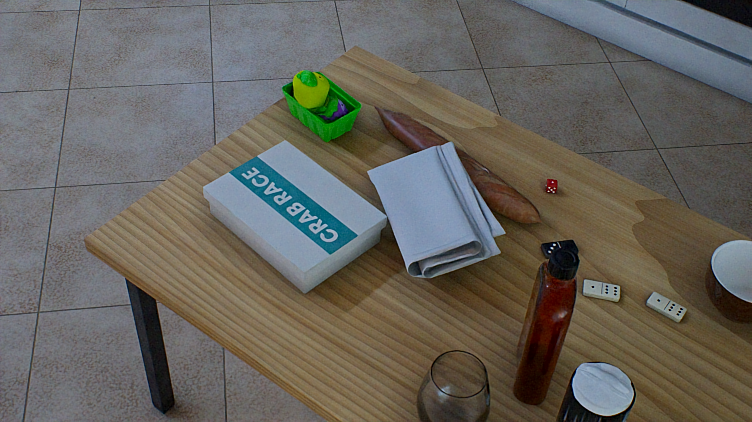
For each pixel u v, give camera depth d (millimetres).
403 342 1145
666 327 1183
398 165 1322
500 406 1086
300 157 1303
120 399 1550
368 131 1429
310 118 1392
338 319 1166
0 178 1909
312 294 1192
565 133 2105
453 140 1424
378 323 1164
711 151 2086
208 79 2180
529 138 1436
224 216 1256
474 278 1226
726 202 1969
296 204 1236
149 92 2134
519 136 1439
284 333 1146
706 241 1297
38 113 2062
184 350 1627
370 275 1220
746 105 2214
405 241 1187
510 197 1292
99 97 2112
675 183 2004
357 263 1234
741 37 2149
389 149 1401
